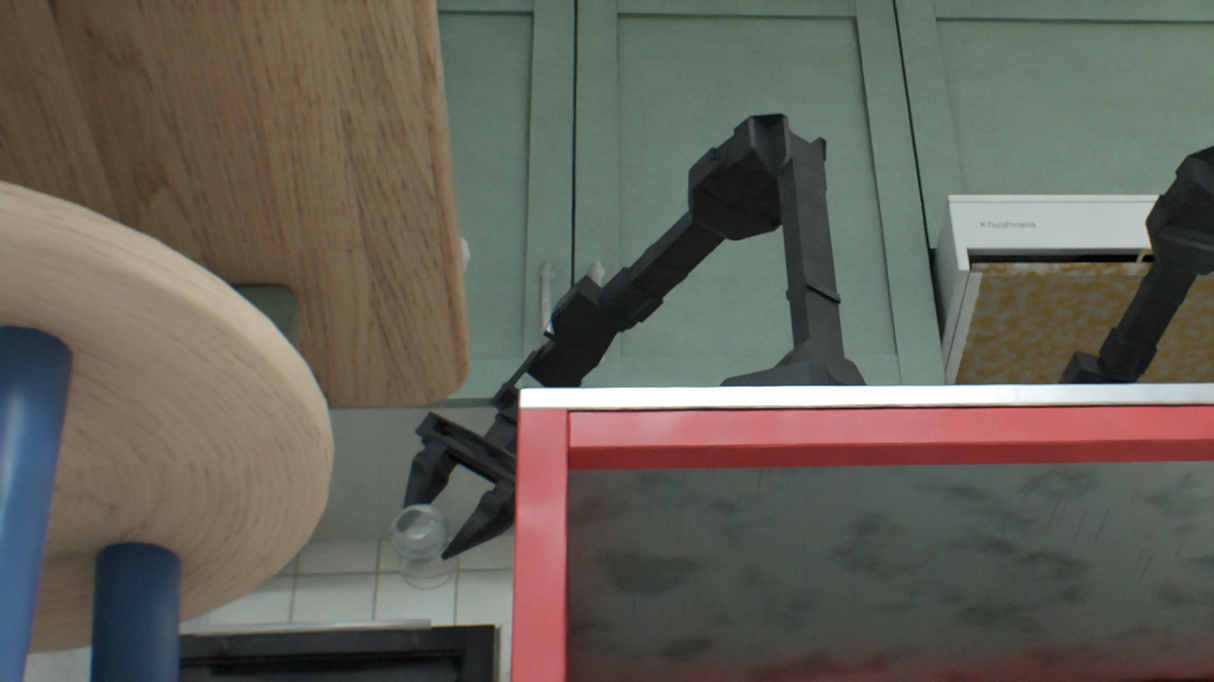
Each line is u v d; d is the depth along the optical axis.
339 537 2.355
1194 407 1.260
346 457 2.211
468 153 2.380
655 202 2.362
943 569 1.418
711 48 2.545
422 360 1.115
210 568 0.764
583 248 2.293
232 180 0.974
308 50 0.904
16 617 0.559
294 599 2.304
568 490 1.278
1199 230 1.797
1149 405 1.259
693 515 1.320
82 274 0.613
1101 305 2.284
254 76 0.915
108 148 0.947
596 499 1.291
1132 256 2.334
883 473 1.298
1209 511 1.384
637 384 2.175
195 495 0.719
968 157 2.469
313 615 2.293
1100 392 1.257
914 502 1.334
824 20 2.603
